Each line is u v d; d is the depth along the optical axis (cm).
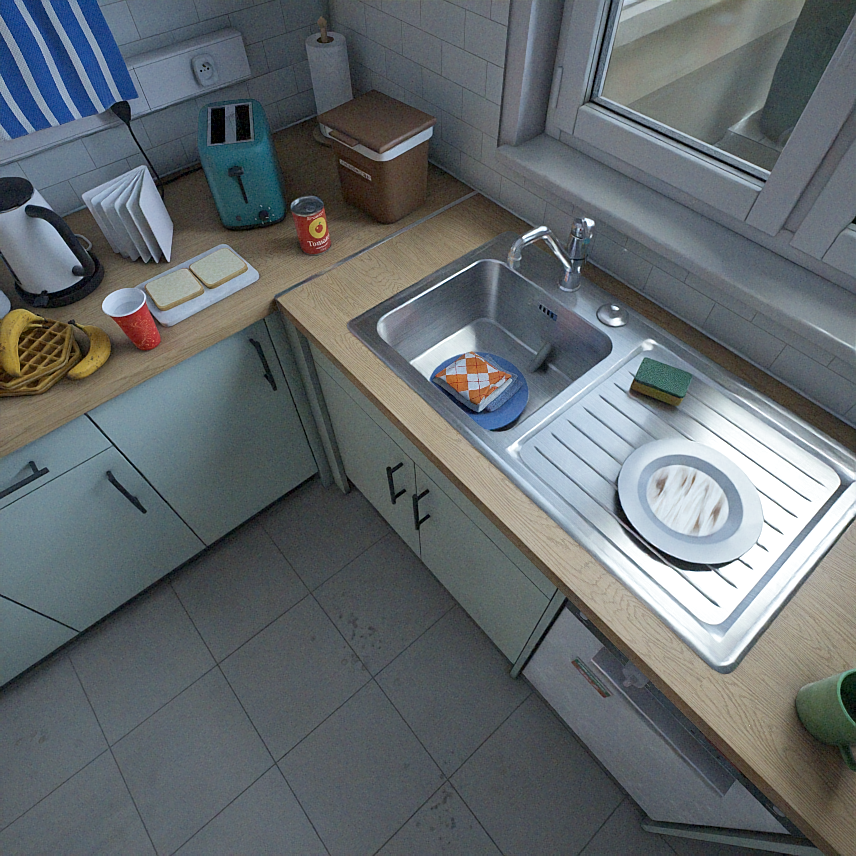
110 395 108.0
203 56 130.1
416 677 158.7
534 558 86.6
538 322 125.7
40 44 101.0
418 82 136.7
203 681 158.8
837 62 75.4
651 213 110.2
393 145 116.8
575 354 121.6
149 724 152.7
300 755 148.0
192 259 125.4
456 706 154.3
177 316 114.8
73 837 138.4
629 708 101.2
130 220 119.4
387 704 154.8
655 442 95.1
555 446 97.1
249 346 127.8
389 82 145.3
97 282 121.6
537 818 139.5
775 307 95.0
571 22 106.1
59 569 133.2
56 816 140.9
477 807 140.9
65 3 99.9
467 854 135.5
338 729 151.4
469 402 121.0
